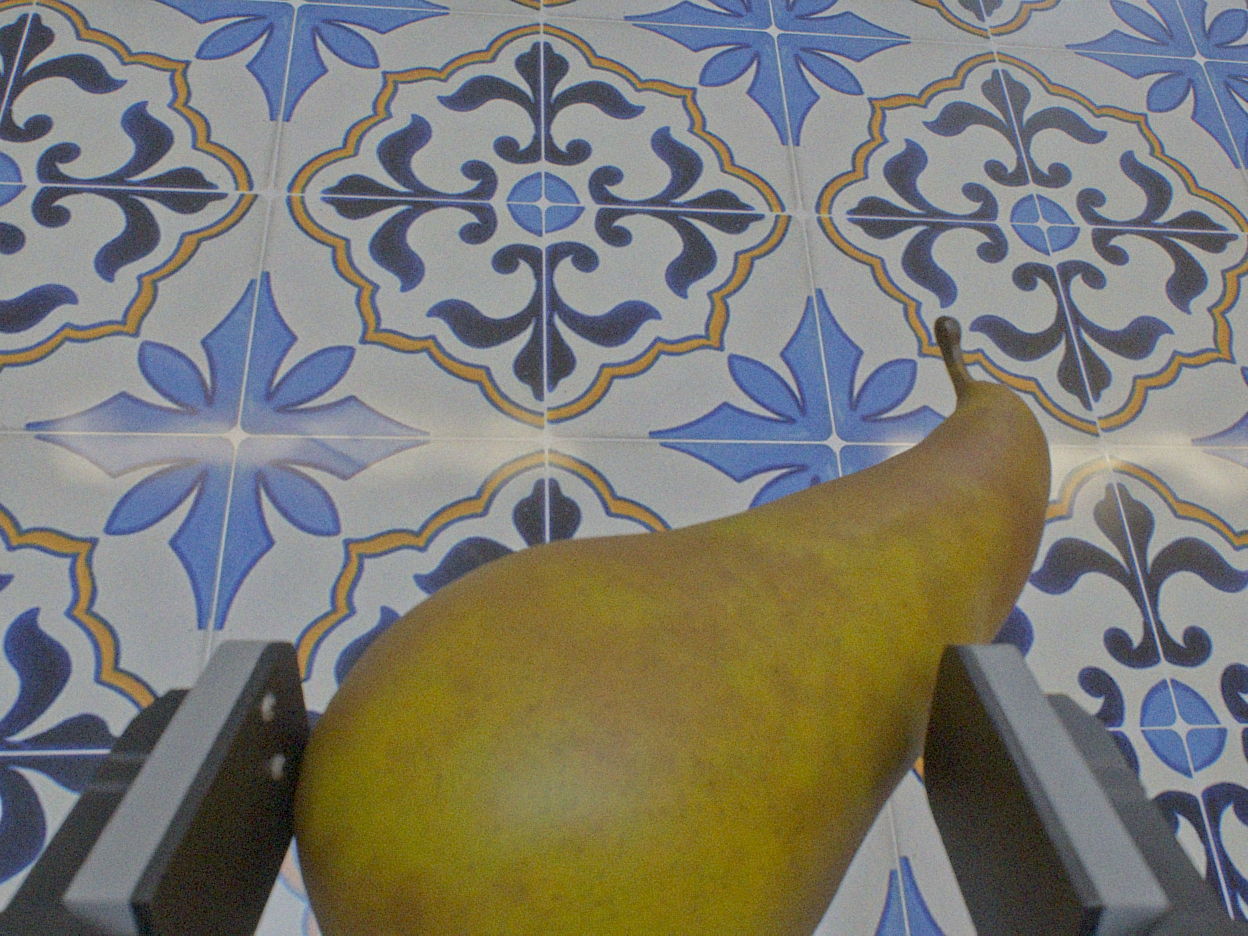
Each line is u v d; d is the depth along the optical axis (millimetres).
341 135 394
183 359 345
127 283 355
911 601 121
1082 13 476
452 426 345
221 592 312
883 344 380
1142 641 339
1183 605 347
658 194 399
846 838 106
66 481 322
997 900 95
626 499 341
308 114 397
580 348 364
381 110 402
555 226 387
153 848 81
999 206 417
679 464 349
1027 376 381
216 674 102
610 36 434
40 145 377
